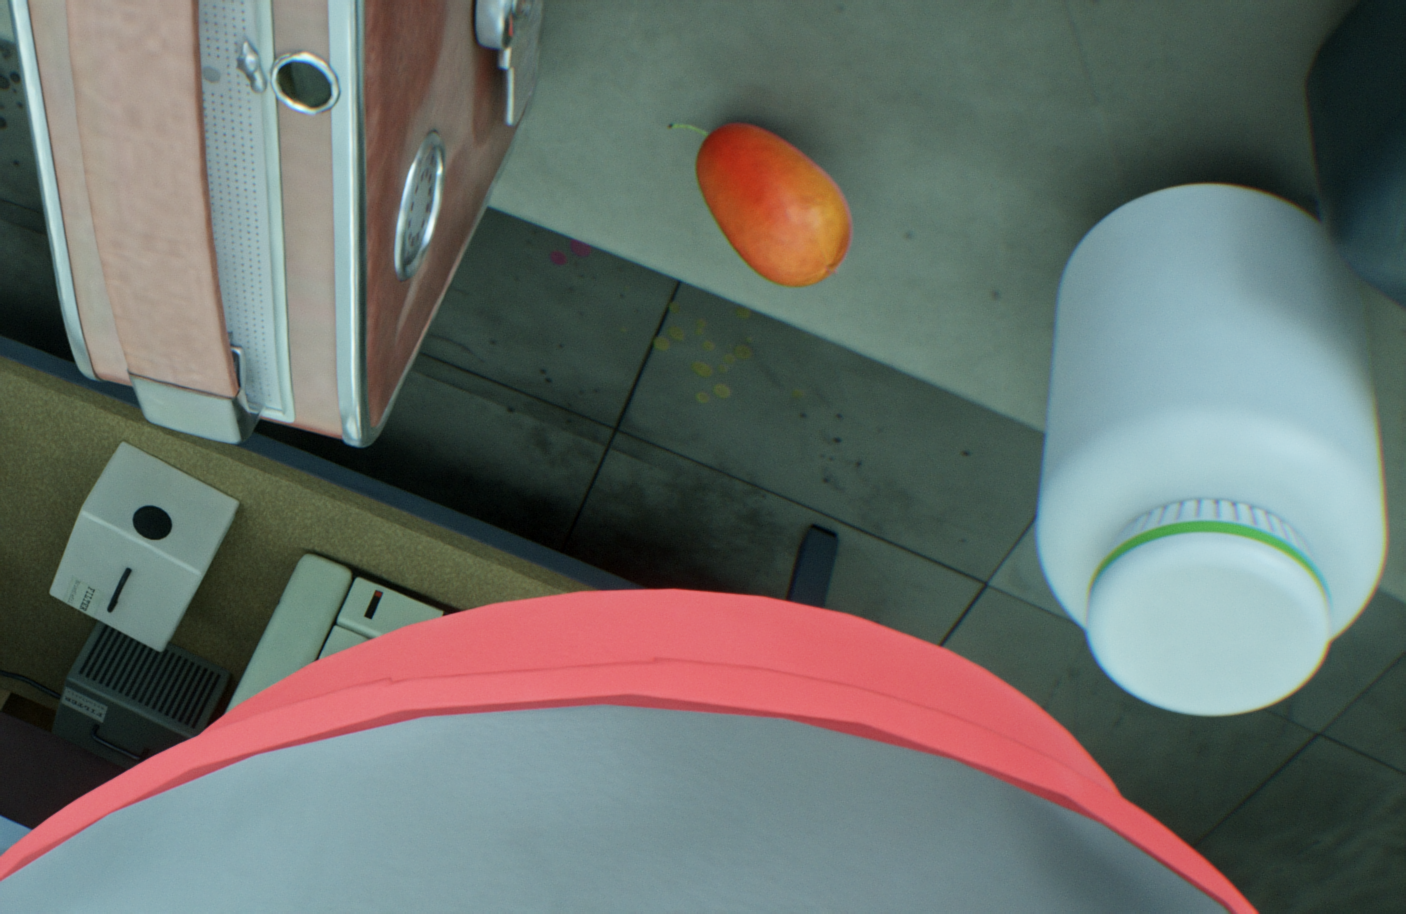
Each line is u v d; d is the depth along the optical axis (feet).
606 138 1.177
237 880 0.181
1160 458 0.828
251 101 0.790
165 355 0.893
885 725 0.197
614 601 0.356
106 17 0.726
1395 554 1.116
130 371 0.923
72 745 7.163
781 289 1.209
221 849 0.190
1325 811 5.344
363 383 0.913
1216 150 0.965
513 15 0.939
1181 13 0.911
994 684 0.337
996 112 1.024
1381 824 5.259
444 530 5.316
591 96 1.156
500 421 5.729
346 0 0.722
